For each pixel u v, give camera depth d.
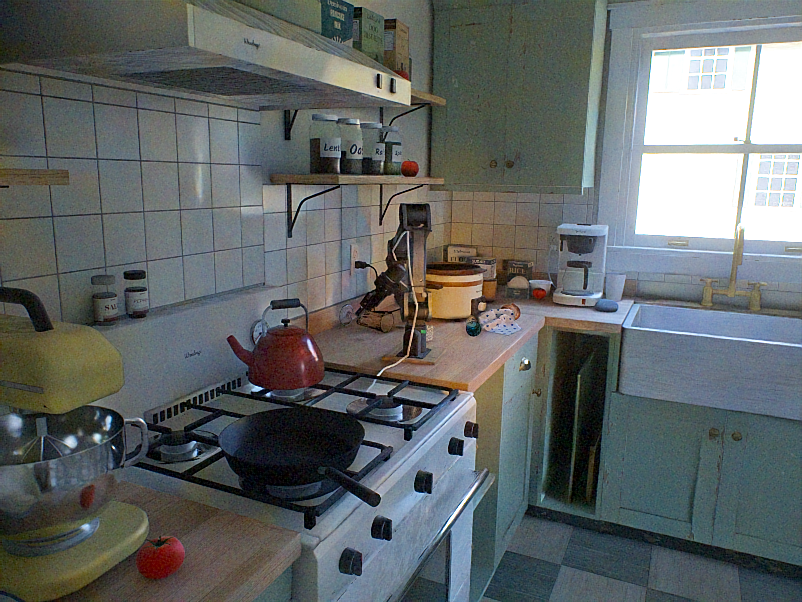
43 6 0.968
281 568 0.885
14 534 0.761
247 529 0.930
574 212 2.925
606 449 2.433
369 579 1.093
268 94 1.464
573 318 2.391
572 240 2.595
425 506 1.317
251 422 1.225
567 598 2.179
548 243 2.996
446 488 1.433
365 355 1.847
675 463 2.340
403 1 2.472
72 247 1.242
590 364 2.718
